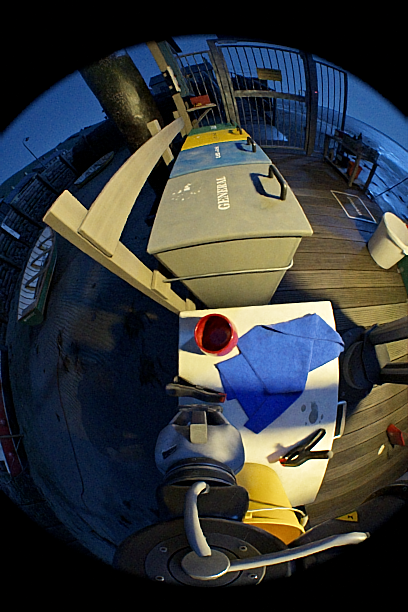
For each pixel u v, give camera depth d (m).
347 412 0.639
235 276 0.491
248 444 0.338
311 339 0.378
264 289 0.596
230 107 0.874
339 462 0.513
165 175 1.162
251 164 0.376
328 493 0.407
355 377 0.592
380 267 0.807
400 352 0.597
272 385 0.368
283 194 0.284
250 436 0.345
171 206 0.373
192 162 0.452
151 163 0.379
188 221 0.338
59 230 0.174
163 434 0.127
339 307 0.844
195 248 0.348
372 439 0.476
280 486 0.206
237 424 0.364
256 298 0.701
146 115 0.523
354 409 0.628
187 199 0.368
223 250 0.357
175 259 0.389
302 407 0.337
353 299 0.828
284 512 0.105
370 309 0.771
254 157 0.391
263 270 0.435
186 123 0.754
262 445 0.328
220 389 0.403
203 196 0.358
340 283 0.881
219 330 0.438
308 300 0.910
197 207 0.348
